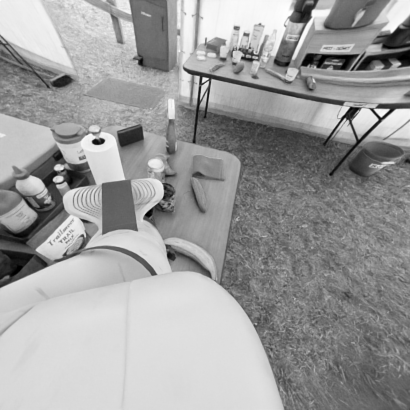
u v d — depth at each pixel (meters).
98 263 0.116
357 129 2.526
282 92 1.654
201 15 2.108
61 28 3.795
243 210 1.801
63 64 2.834
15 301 0.079
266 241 1.634
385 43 1.784
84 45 3.616
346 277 1.518
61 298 0.065
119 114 2.510
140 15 2.998
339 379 1.186
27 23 2.665
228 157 1.057
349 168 2.323
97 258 0.117
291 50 1.877
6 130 1.058
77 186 0.788
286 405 1.096
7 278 0.566
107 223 0.170
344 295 1.440
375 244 1.728
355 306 1.407
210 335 0.050
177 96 2.939
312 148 2.492
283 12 1.984
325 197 2.004
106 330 0.050
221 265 0.699
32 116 2.292
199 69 1.718
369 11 1.640
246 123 2.688
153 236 0.183
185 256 0.705
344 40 1.739
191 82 2.569
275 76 1.794
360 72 1.824
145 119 2.503
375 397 1.188
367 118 2.428
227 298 0.066
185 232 0.762
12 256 0.634
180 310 0.055
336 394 1.155
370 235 1.769
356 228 1.809
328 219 1.838
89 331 0.050
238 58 1.794
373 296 1.466
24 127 1.090
